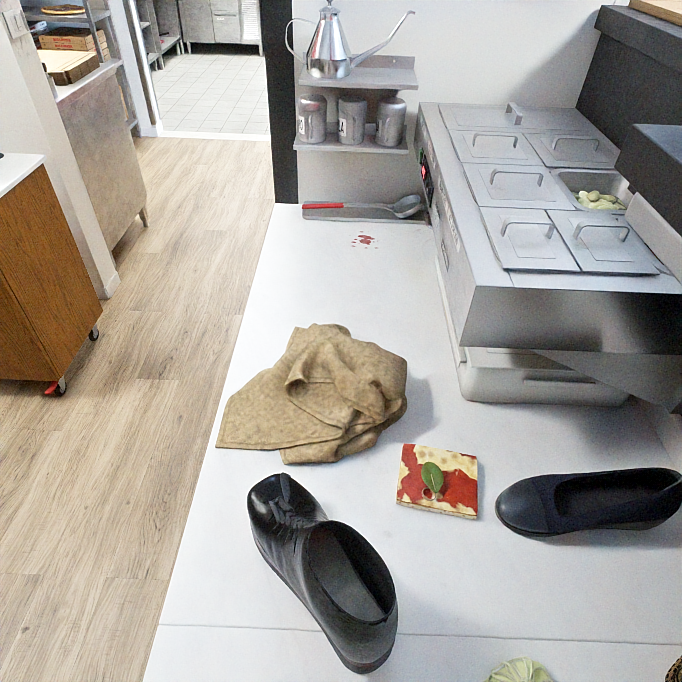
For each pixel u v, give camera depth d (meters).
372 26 1.089
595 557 0.652
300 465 0.744
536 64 1.133
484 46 1.110
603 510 0.642
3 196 1.525
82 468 1.732
